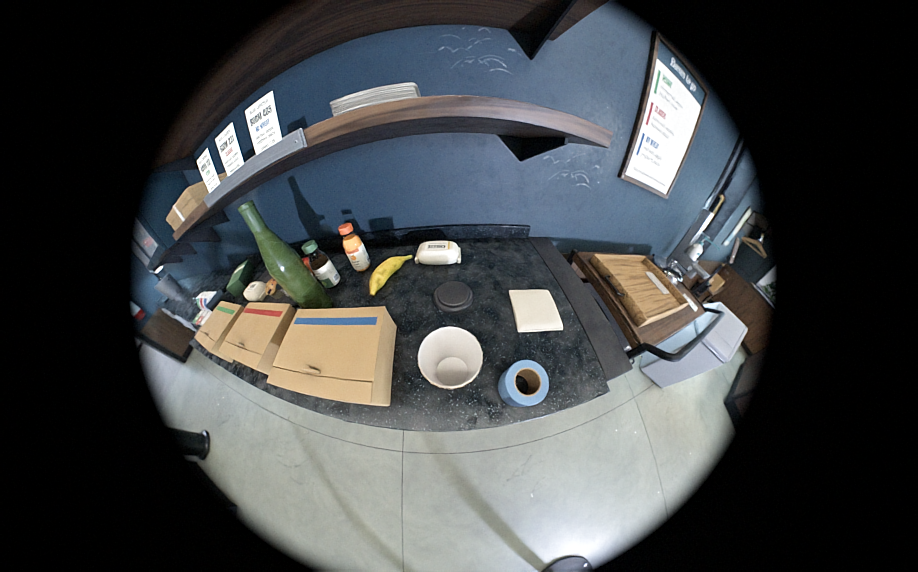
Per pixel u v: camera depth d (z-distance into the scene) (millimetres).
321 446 566
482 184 435
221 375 638
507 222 531
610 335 269
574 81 190
